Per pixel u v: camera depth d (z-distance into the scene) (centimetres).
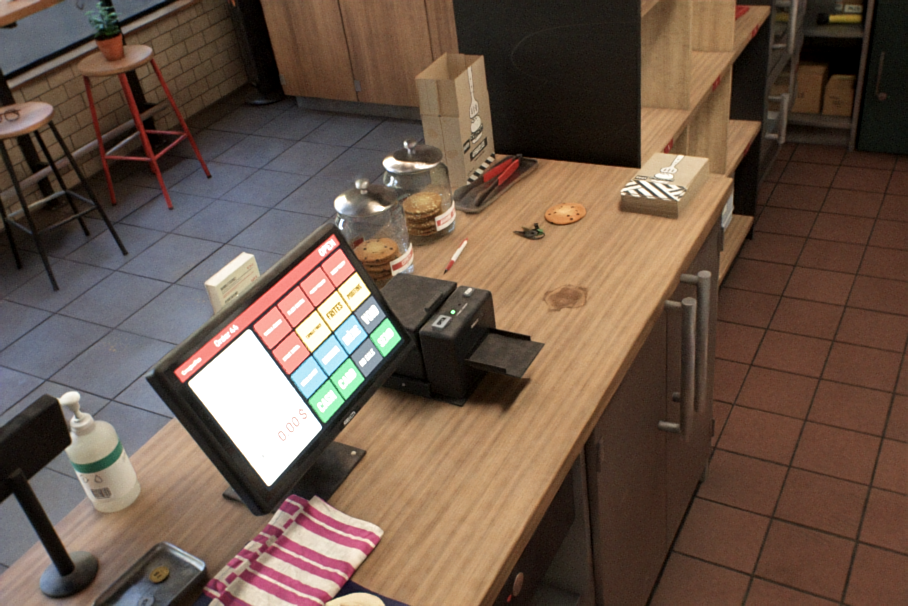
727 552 230.3
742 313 309.0
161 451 149.0
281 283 121.4
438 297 149.1
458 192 204.3
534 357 145.9
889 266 319.6
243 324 115.8
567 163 214.0
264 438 114.4
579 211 193.2
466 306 147.7
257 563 125.4
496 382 151.8
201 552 130.0
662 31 232.0
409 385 151.2
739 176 332.8
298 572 123.3
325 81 487.6
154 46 493.5
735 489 246.6
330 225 130.1
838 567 222.8
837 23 373.2
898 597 214.0
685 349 171.3
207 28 524.3
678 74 236.2
